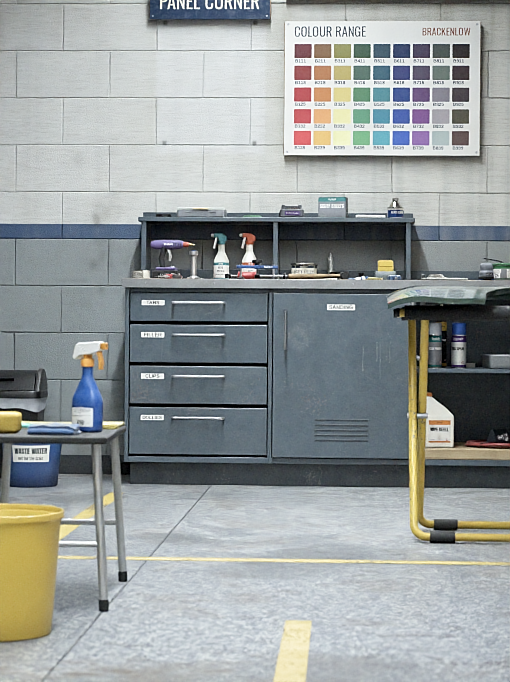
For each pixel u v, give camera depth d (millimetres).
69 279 8027
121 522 4561
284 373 7422
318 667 3423
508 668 3428
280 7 7976
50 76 8030
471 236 7935
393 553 5209
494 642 3716
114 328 8017
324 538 5576
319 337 7414
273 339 7424
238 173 7988
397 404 7398
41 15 8031
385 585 4545
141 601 4243
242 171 7987
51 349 8032
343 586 4521
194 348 7459
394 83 7910
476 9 7932
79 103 8023
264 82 7980
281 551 5236
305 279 7414
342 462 7430
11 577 3668
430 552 5240
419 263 7947
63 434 4113
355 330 7406
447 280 7380
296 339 7419
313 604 4217
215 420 7455
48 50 8033
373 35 7914
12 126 8039
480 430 7910
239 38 7986
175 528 5827
